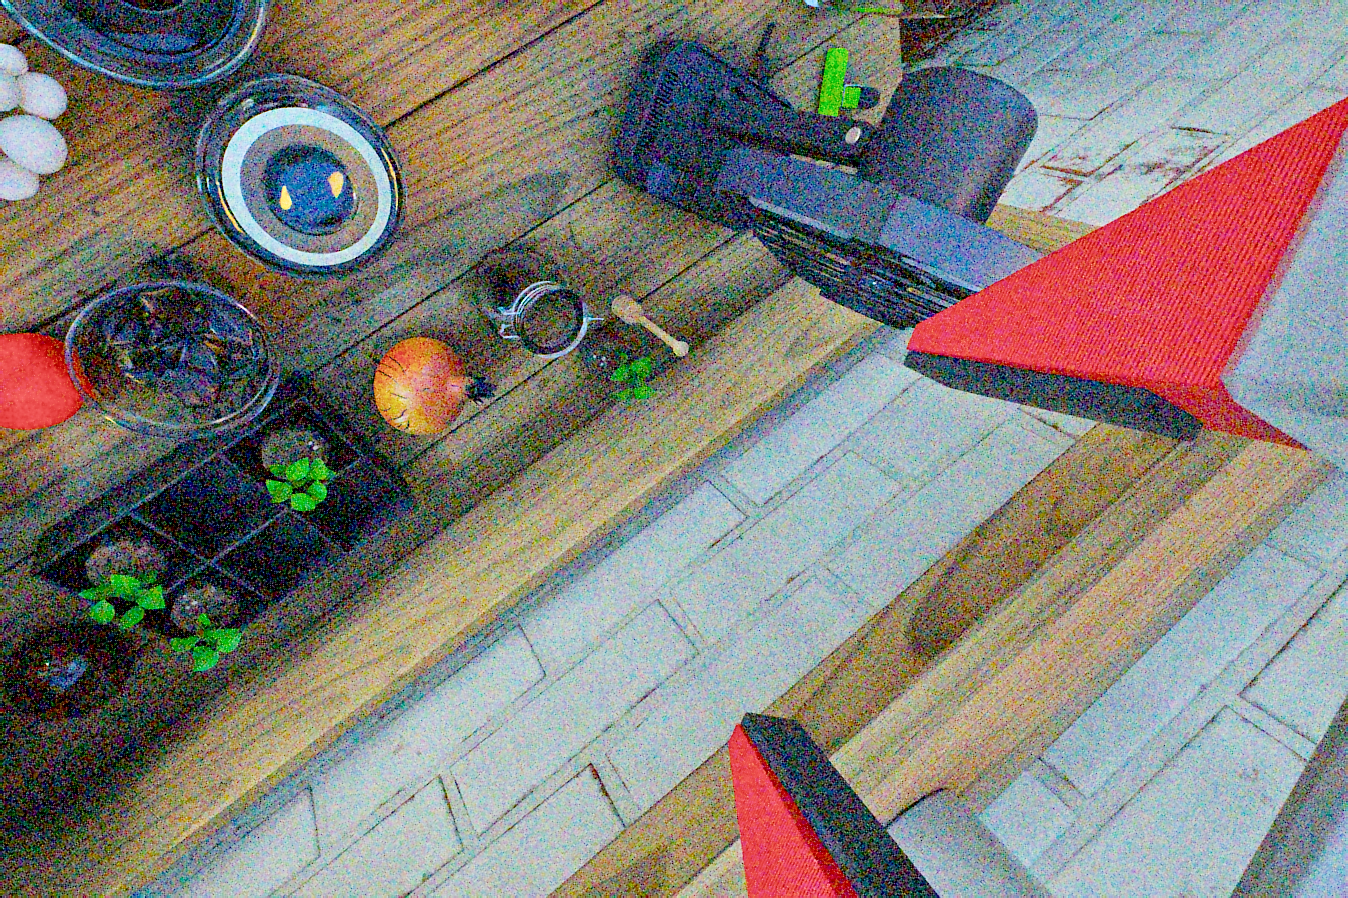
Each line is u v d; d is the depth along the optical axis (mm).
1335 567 393
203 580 476
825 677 392
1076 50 908
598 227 535
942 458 541
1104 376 52
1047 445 513
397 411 454
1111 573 226
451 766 508
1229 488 249
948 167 326
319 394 477
